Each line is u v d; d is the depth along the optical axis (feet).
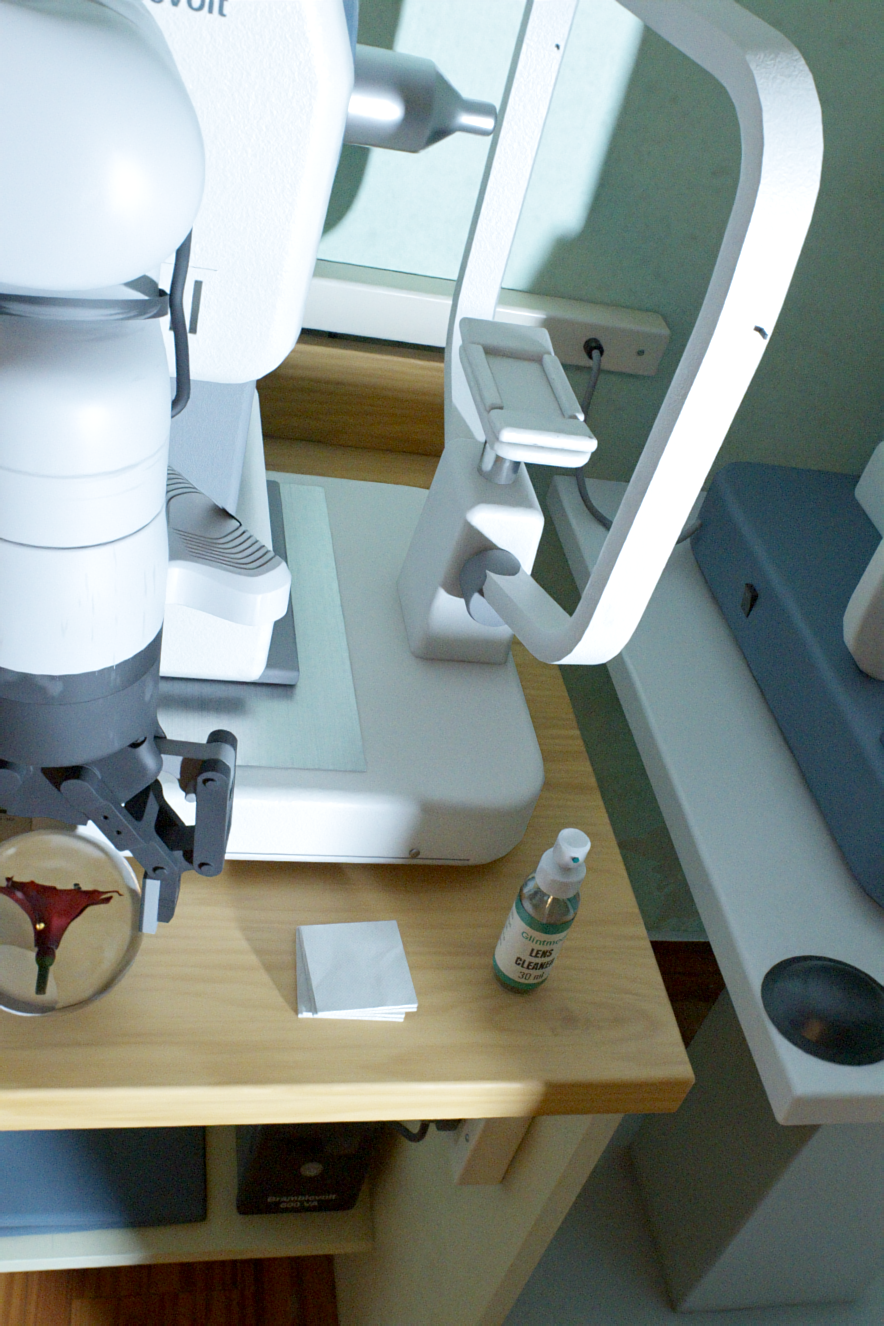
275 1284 4.093
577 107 2.911
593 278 3.193
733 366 1.525
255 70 1.530
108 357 1.246
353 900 2.149
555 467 3.546
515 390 2.137
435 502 2.325
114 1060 1.829
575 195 3.046
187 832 1.734
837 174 3.117
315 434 3.212
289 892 2.130
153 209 1.062
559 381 2.156
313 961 2.005
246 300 1.716
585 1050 2.028
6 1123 1.800
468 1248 2.863
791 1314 4.312
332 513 2.642
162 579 1.445
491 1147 2.576
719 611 3.072
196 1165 3.704
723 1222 3.945
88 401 1.221
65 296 1.277
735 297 1.464
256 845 2.071
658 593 3.070
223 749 1.631
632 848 4.700
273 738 2.101
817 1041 2.133
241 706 2.141
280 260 1.687
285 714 2.150
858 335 3.424
